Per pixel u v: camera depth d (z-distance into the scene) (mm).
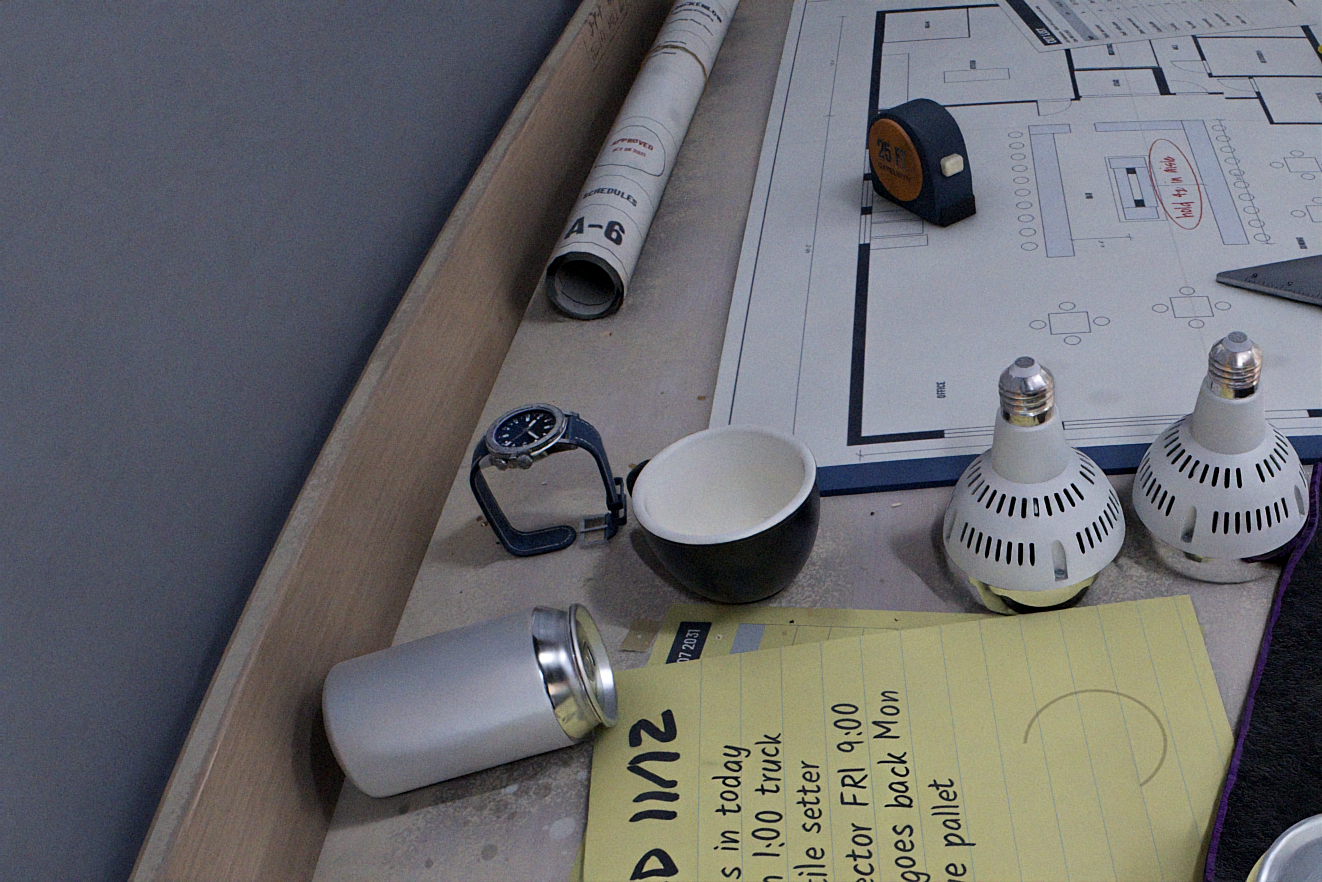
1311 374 749
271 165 551
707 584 598
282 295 569
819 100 973
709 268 823
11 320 390
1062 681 598
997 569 609
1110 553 624
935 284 801
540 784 568
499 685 523
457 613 631
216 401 519
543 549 655
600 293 797
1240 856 534
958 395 730
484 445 601
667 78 904
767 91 995
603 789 558
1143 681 599
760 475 639
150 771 475
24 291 396
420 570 651
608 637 621
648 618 629
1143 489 637
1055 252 826
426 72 710
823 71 1009
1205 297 796
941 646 610
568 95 859
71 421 424
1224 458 609
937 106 806
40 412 407
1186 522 627
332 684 515
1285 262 813
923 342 762
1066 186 882
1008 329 771
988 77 998
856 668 601
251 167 534
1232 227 851
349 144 625
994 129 938
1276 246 837
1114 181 888
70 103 413
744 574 593
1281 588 638
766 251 828
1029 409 565
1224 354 572
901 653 607
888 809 554
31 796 405
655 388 742
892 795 558
